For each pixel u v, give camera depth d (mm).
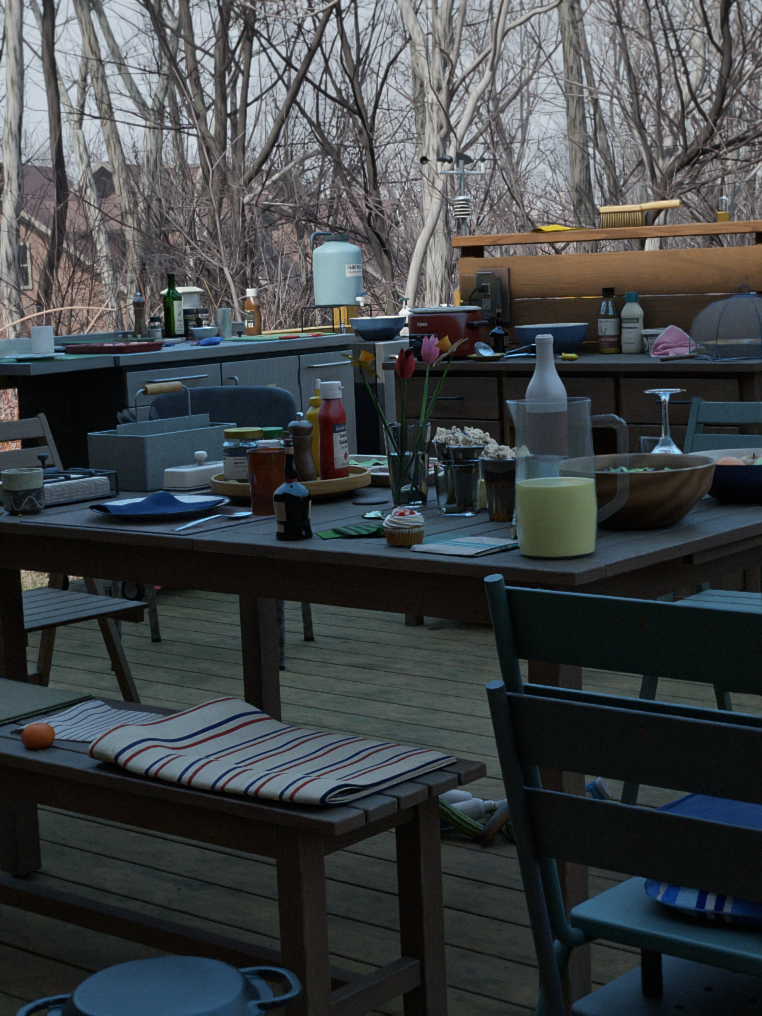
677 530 2966
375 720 4860
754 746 1550
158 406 5929
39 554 3521
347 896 3526
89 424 6656
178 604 6662
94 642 6052
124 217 26646
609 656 1649
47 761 2861
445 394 5836
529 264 6100
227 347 6849
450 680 5284
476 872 3627
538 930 1774
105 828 4027
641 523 2976
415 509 3353
